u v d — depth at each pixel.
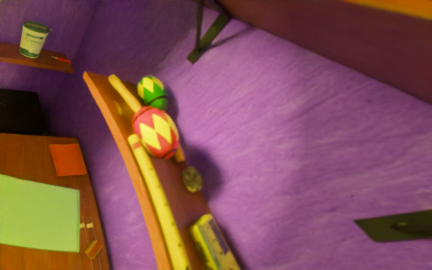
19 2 0.624
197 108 0.238
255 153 0.126
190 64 0.251
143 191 0.202
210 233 0.133
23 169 0.576
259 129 0.123
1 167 0.569
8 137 0.657
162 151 0.205
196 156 0.230
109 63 0.552
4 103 0.858
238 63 0.153
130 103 0.299
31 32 0.608
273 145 0.104
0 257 0.378
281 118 0.097
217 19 0.176
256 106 0.129
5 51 0.707
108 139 0.539
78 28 0.703
